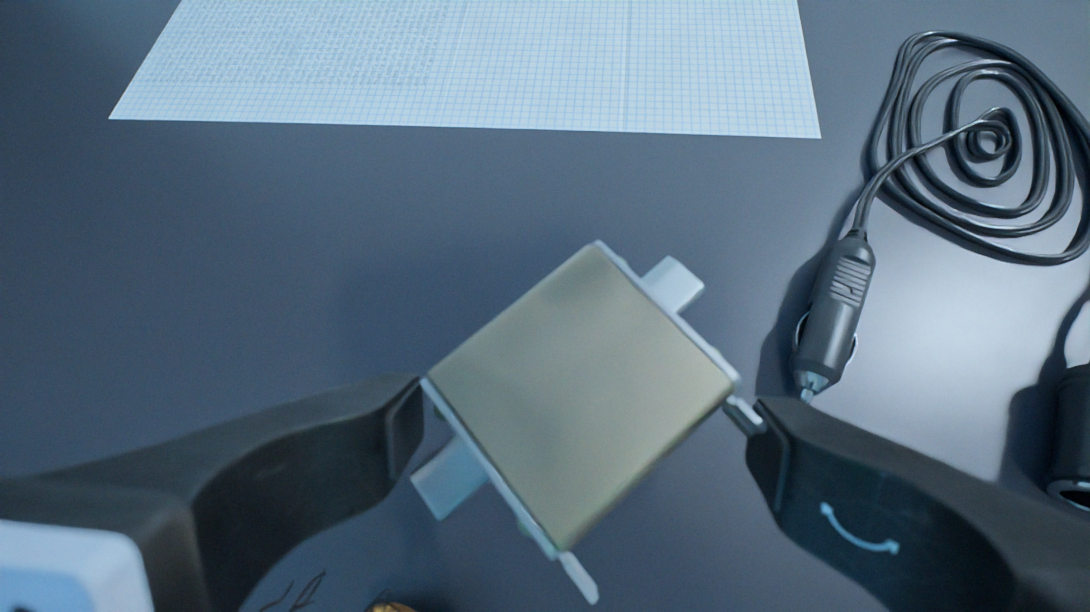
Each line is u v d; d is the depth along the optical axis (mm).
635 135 252
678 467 184
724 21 283
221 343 217
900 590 73
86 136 277
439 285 222
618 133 253
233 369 212
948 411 186
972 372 191
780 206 229
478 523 180
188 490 62
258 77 288
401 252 231
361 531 181
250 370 211
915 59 258
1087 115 240
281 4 315
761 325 205
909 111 247
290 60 292
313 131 267
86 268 239
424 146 257
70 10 329
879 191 229
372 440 91
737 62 268
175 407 206
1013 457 178
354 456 89
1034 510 64
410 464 190
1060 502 171
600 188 239
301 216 243
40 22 326
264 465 76
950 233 217
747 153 242
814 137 244
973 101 248
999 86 251
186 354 216
